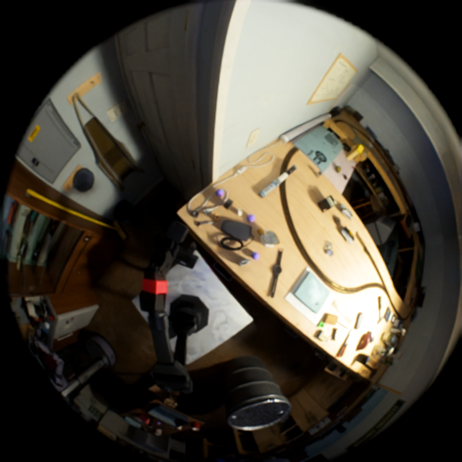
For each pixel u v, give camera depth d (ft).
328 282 2.473
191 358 1.994
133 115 2.271
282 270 2.340
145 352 4.240
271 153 2.759
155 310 0.908
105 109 1.429
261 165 2.647
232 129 1.530
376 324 2.618
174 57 0.573
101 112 1.399
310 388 4.380
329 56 0.698
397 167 4.479
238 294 5.489
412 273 3.775
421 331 2.103
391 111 2.565
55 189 1.435
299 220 2.597
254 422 2.062
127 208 4.868
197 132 1.544
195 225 2.249
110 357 3.205
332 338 2.313
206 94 0.934
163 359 0.812
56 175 1.185
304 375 5.183
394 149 4.033
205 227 2.272
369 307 2.634
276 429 2.700
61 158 1.092
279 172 2.716
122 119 2.095
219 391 4.400
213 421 3.688
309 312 2.311
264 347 5.233
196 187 3.414
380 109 3.038
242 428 1.902
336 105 3.555
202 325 2.141
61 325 1.623
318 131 4.020
